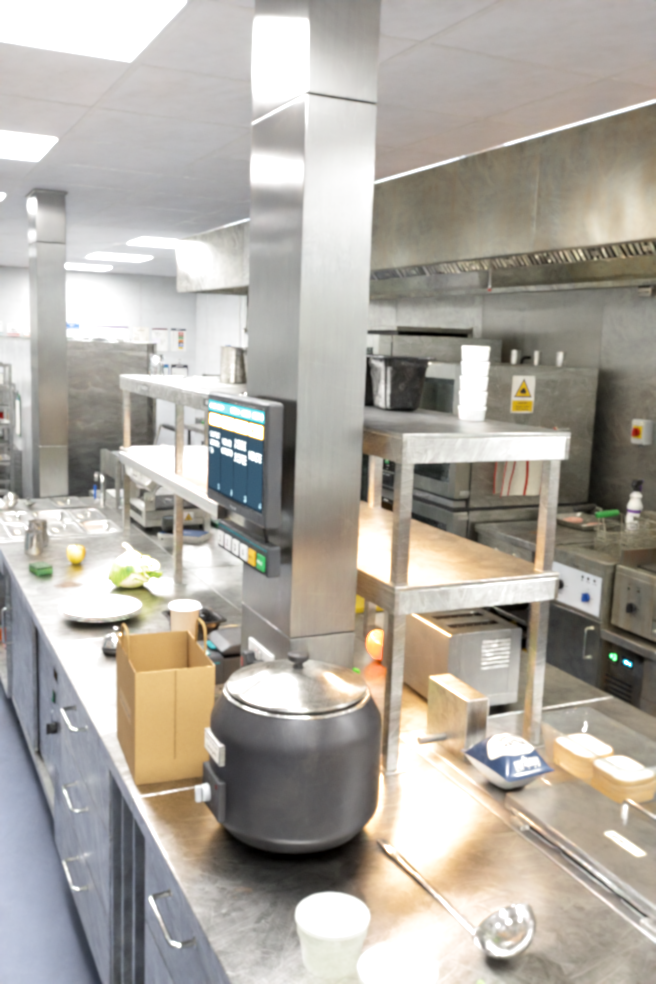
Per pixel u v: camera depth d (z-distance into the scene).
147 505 4.531
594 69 2.592
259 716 1.694
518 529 4.966
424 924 1.549
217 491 2.206
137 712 1.964
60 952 2.826
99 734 2.241
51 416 5.346
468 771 2.113
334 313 1.972
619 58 2.487
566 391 5.228
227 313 11.283
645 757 2.219
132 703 1.991
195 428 9.941
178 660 2.250
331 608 2.085
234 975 1.408
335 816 1.703
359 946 1.486
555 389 5.193
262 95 2.080
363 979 1.409
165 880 1.820
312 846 1.709
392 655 2.050
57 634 2.967
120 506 4.996
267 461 1.917
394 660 2.053
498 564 2.254
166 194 5.154
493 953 1.434
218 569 3.875
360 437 2.046
